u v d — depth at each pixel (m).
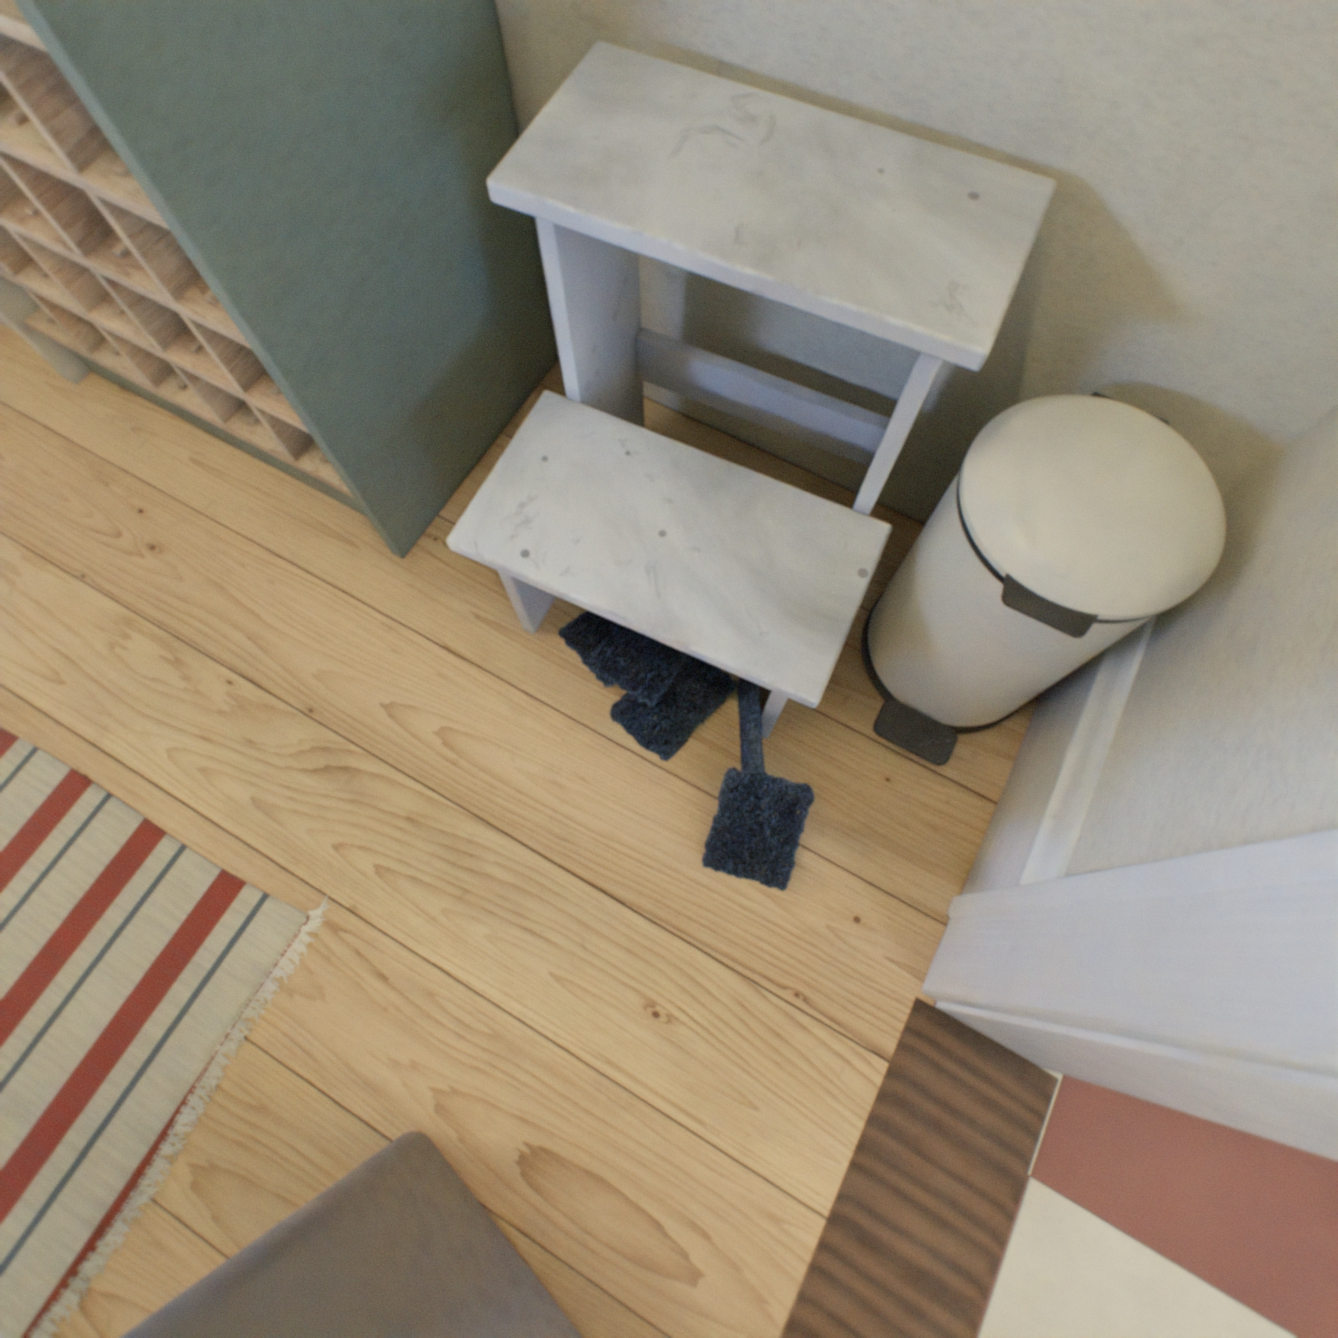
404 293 0.784
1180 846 0.534
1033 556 0.601
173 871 0.867
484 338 0.947
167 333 0.837
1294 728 0.481
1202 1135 0.777
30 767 0.911
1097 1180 0.763
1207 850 0.503
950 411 0.853
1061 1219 0.751
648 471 0.775
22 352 1.150
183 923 0.847
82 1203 0.751
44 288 0.879
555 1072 0.798
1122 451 0.617
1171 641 0.713
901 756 0.922
